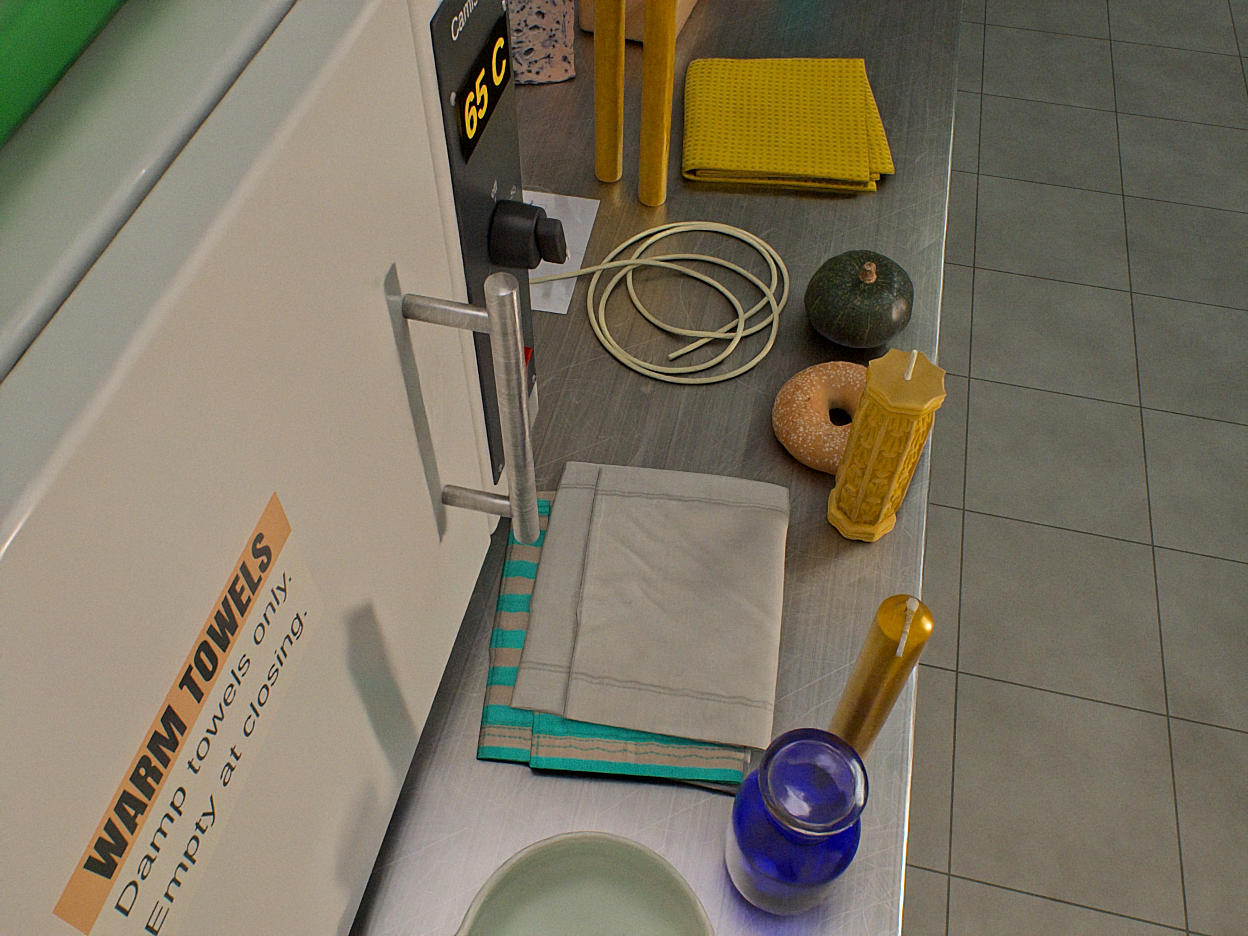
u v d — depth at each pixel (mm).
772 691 570
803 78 910
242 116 283
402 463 421
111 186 262
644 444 685
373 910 512
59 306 244
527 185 839
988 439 1854
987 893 1396
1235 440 1859
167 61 294
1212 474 1814
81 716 238
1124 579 1687
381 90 334
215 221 258
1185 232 2187
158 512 253
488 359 510
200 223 257
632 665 577
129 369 231
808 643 600
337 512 364
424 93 375
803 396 676
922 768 1496
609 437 688
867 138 866
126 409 233
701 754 551
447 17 373
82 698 237
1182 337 2007
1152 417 1888
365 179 335
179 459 258
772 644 585
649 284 774
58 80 283
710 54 952
